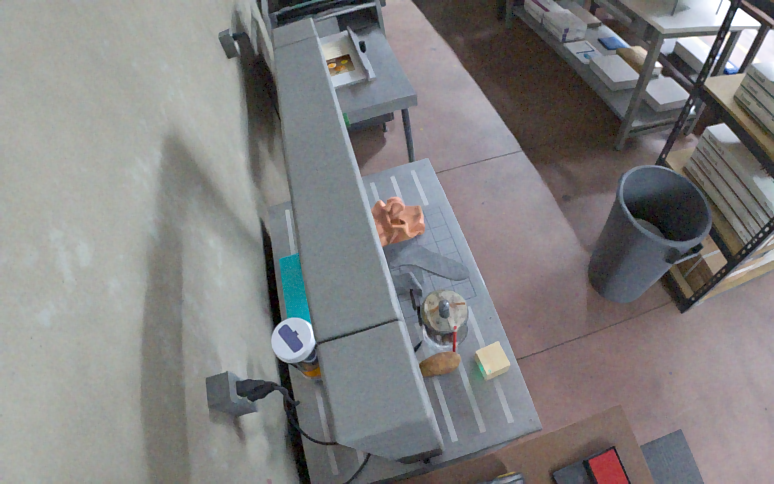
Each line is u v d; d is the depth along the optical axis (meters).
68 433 0.324
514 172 2.245
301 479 0.933
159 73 0.743
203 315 0.720
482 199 2.180
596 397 1.628
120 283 0.489
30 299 0.322
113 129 0.539
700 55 2.215
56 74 0.405
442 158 2.358
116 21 0.577
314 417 0.954
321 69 0.648
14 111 0.326
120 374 0.438
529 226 2.065
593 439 0.757
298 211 0.497
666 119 2.071
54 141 0.395
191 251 0.740
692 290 1.676
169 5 0.850
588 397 1.634
